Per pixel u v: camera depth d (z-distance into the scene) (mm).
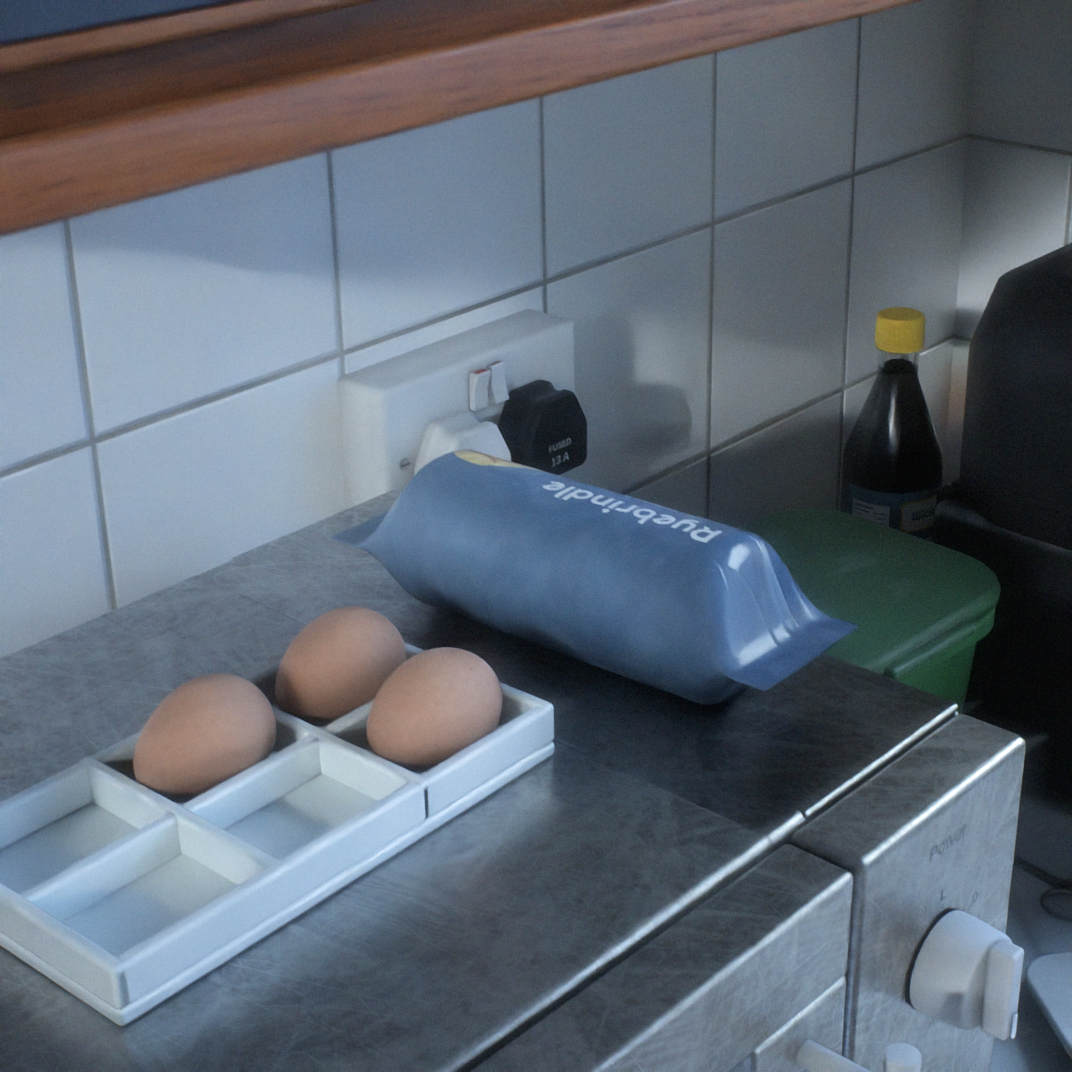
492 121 1002
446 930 604
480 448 976
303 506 977
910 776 684
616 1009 570
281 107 476
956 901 699
